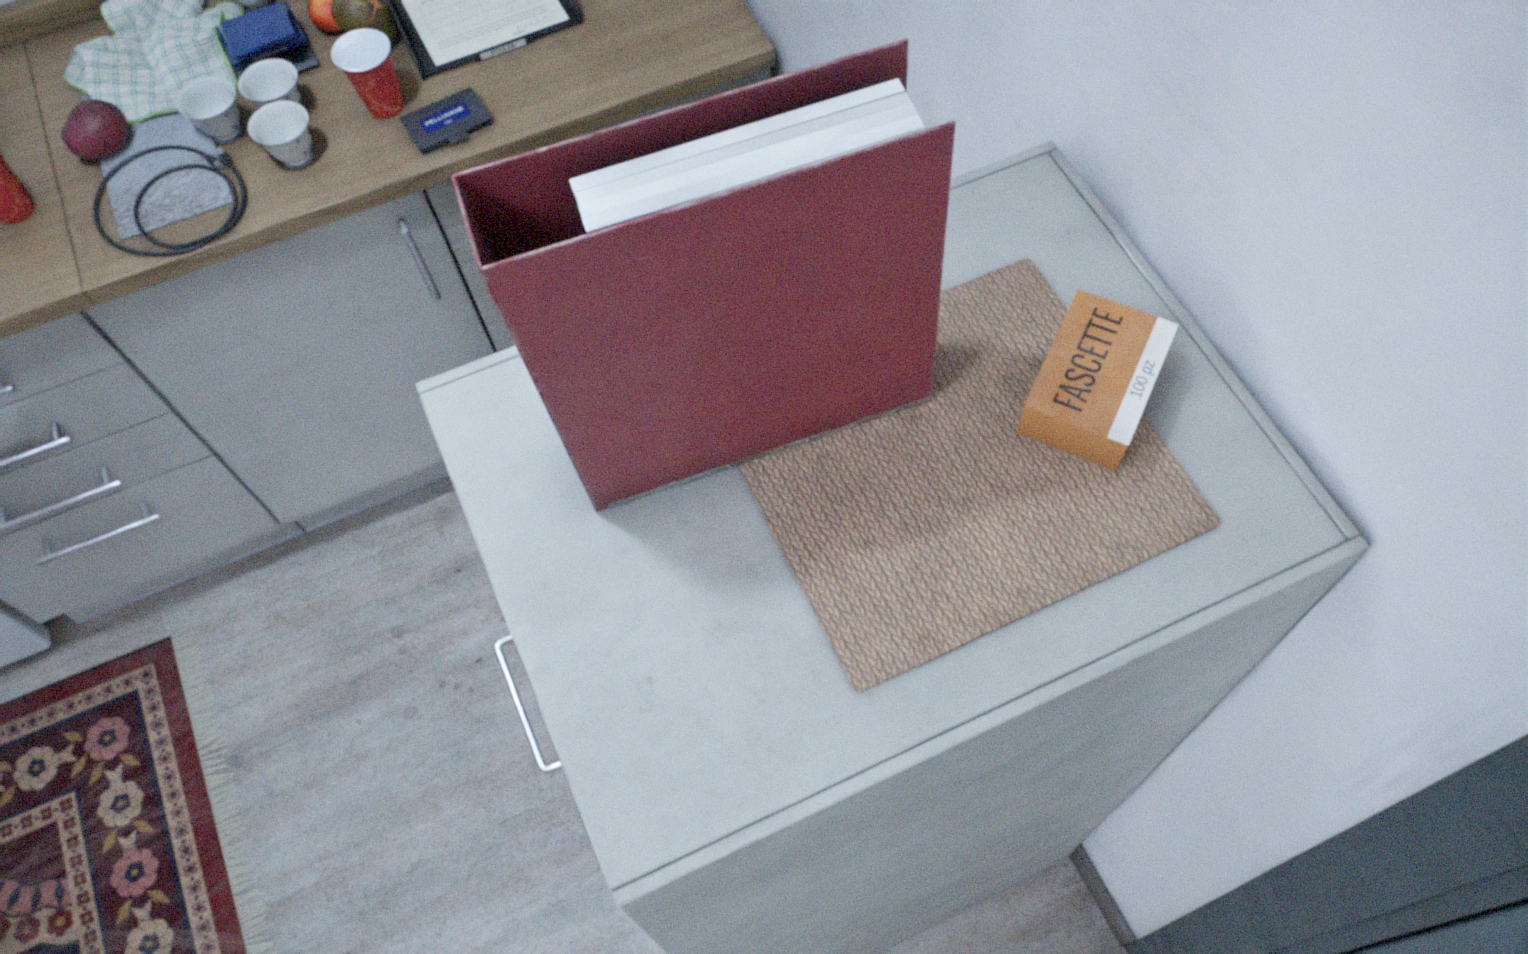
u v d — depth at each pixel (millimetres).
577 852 2115
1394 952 1189
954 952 2026
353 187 1672
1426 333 801
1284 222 890
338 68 1782
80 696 2263
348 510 2426
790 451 968
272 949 2050
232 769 2197
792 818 835
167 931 2061
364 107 1743
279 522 2263
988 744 908
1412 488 878
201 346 1797
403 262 1837
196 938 2055
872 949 1905
